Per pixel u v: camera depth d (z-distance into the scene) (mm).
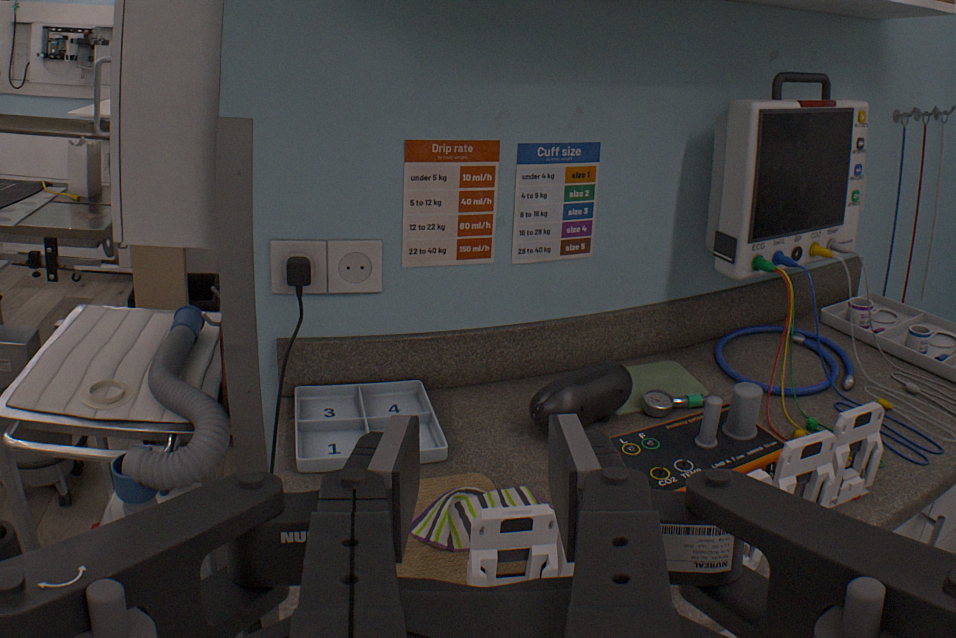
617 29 947
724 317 998
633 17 956
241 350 760
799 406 725
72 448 648
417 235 842
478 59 876
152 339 1033
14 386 752
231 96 770
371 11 830
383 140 832
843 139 896
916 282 1239
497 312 880
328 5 812
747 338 983
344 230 813
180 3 808
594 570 54
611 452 108
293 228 791
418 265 841
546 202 903
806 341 917
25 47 3986
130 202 779
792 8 1057
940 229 1270
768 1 979
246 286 766
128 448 1533
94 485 1306
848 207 909
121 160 777
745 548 423
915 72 1216
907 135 1205
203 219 813
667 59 976
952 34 1280
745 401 611
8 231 1405
